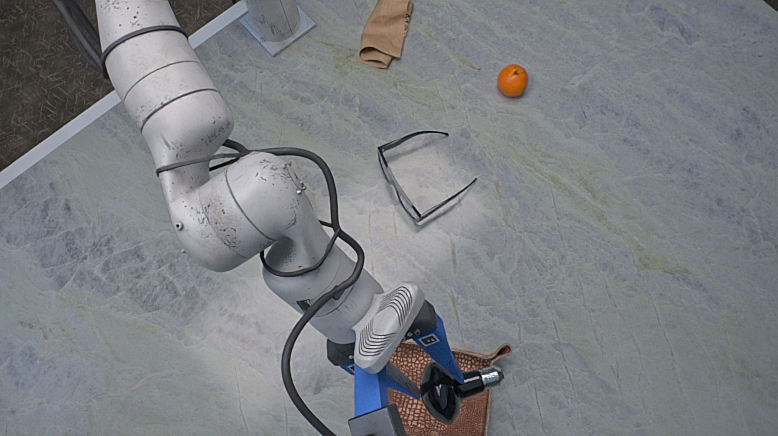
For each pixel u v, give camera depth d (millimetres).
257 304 951
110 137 1035
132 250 975
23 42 1945
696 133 1045
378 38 1081
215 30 1104
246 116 1049
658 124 1049
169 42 429
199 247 421
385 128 1043
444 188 1011
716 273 970
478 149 1033
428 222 993
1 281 958
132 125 1042
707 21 1114
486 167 1023
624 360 928
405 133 1041
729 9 1123
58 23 1967
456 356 925
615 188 1013
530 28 1106
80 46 493
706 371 923
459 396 691
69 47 1940
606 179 1018
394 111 1053
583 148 1035
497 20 1111
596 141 1039
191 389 911
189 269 967
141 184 1010
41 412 899
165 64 421
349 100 1059
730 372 923
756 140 1042
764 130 1048
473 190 1010
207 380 915
